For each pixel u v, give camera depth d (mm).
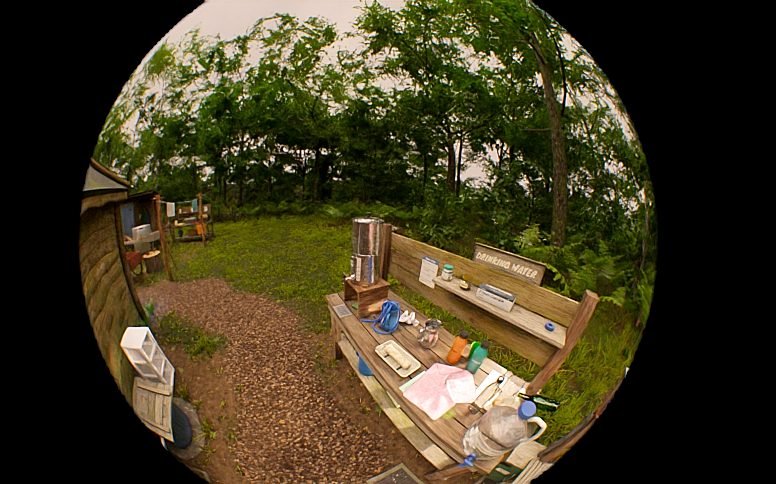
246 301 2376
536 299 587
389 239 1563
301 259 4400
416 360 854
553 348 462
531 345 570
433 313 2519
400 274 1503
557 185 2334
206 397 744
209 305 2025
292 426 824
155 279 2075
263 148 26435
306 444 693
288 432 760
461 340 765
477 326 880
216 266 3356
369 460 617
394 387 683
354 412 1050
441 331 1090
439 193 4639
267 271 3492
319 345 1807
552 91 1586
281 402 1022
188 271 2825
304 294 2848
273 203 11523
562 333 402
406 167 27311
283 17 6737
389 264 1630
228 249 4534
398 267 1520
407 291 3185
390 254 1606
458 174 15865
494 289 730
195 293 2187
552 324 458
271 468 386
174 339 1144
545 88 1710
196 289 2305
